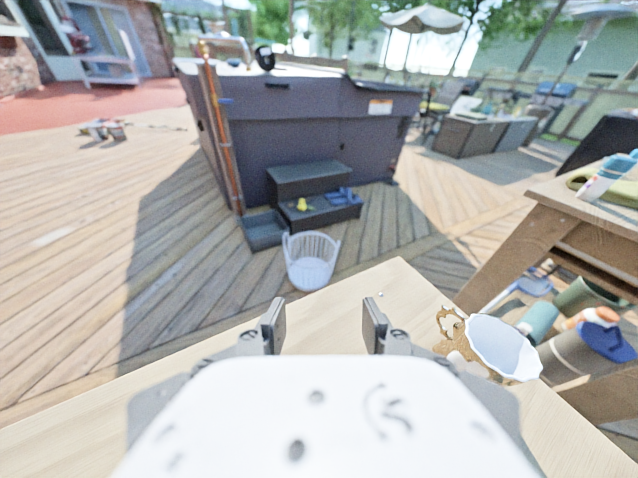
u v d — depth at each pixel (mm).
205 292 1193
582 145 2684
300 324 263
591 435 201
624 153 2437
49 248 1346
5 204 1649
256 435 50
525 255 580
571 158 2793
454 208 2210
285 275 1336
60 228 1493
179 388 84
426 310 294
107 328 1000
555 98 4986
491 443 50
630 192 483
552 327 975
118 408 188
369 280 327
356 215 1868
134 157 2535
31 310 1035
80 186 1938
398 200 2245
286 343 244
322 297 296
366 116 1875
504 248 619
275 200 1725
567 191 522
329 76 1522
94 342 949
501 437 53
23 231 1441
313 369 74
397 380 69
